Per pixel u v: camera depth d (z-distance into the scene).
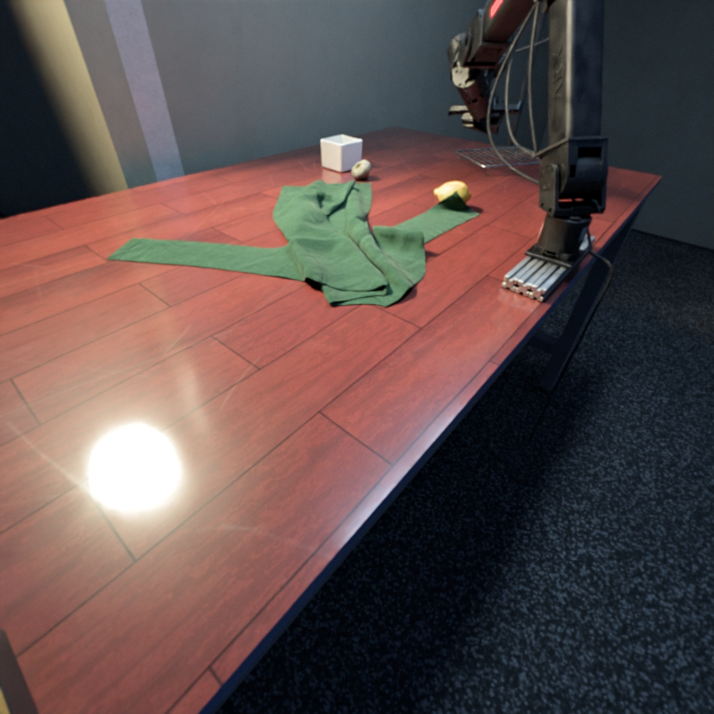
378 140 1.261
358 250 0.615
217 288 0.550
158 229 0.699
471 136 2.068
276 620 0.247
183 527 0.291
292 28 1.086
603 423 1.396
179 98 0.951
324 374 0.421
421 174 0.986
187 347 0.451
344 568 1.008
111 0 0.783
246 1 0.969
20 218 0.723
